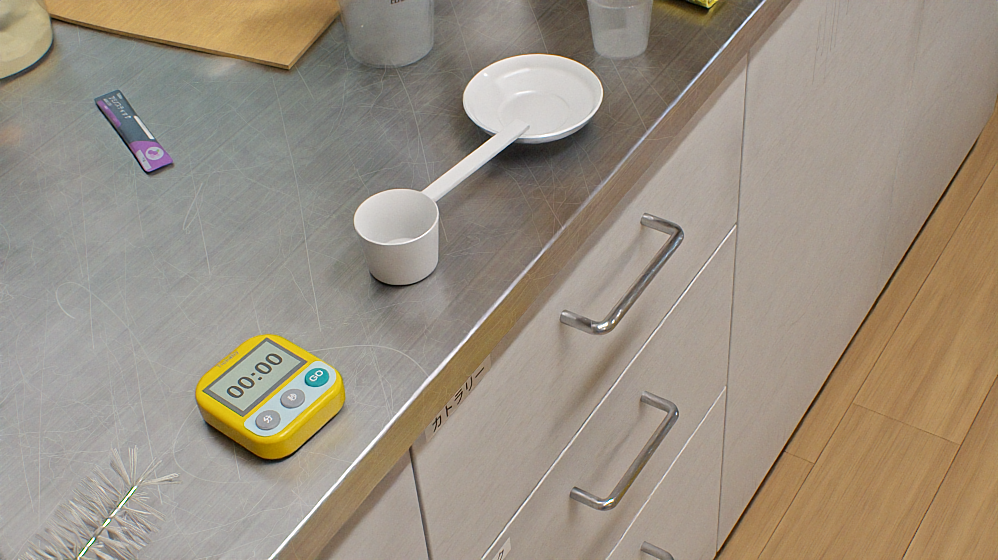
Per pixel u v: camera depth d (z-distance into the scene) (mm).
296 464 800
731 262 1306
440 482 929
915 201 1918
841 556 1734
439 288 896
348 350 862
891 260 1916
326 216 955
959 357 1956
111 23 1141
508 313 901
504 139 941
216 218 962
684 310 1237
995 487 1792
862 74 1471
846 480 1817
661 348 1219
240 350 839
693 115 1095
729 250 1289
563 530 1164
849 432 1873
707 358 1344
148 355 871
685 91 1032
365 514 853
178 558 758
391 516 884
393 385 839
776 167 1325
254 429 793
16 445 825
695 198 1163
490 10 1124
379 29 1116
